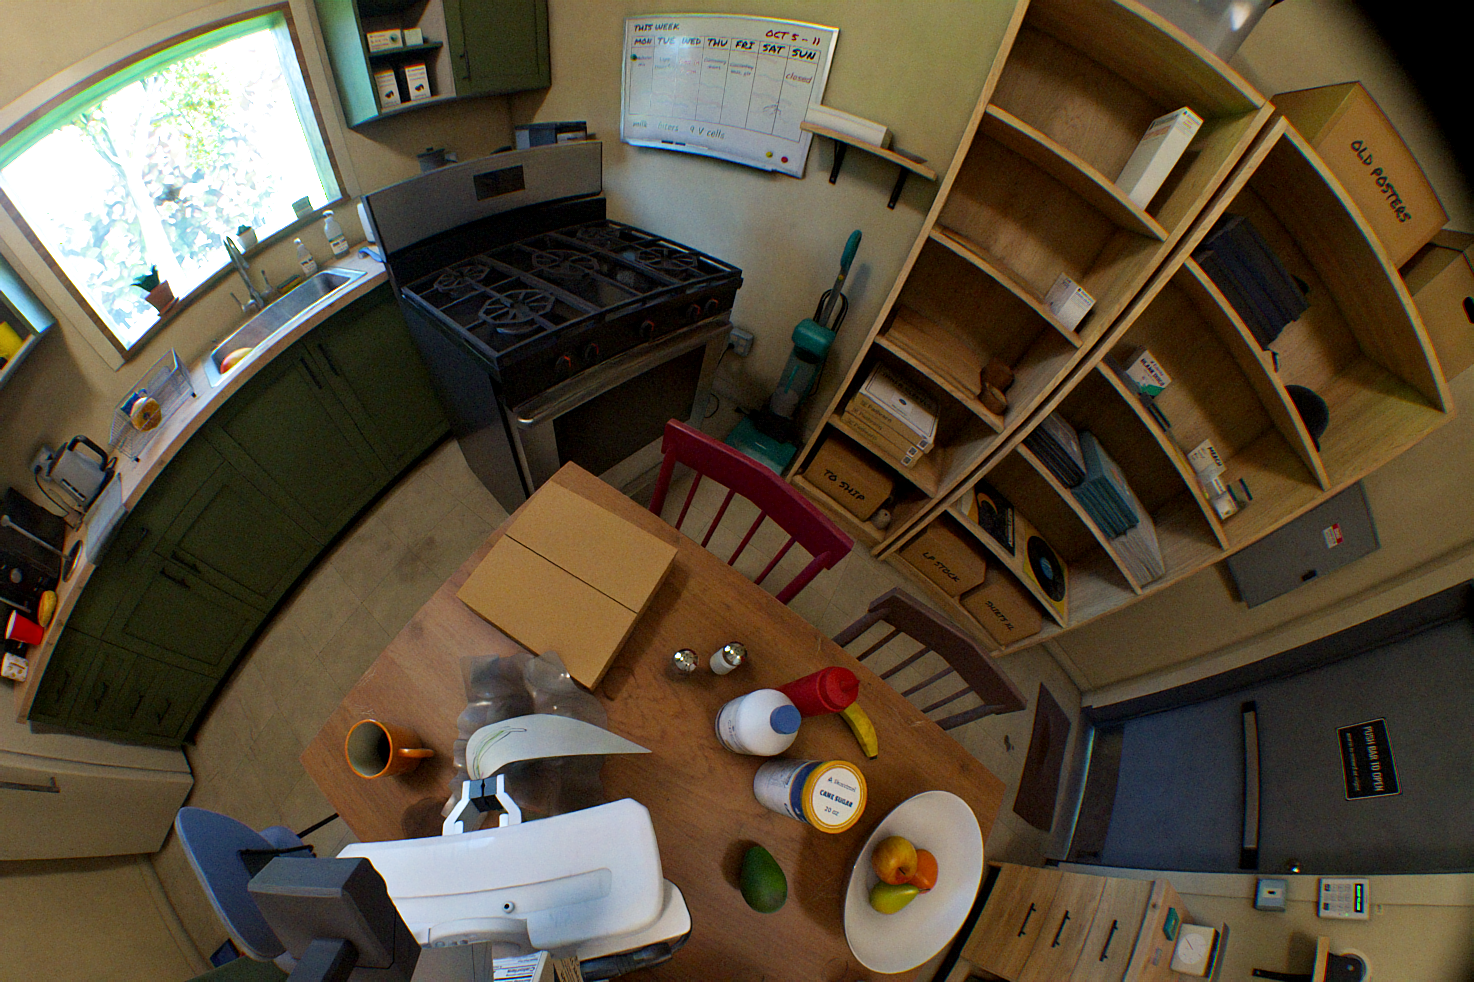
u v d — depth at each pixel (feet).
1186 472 0.959
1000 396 2.467
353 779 1.560
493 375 2.139
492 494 5.051
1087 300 1.092
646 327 2.465
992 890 2.730
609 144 3.238
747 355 5.187
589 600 1.722
